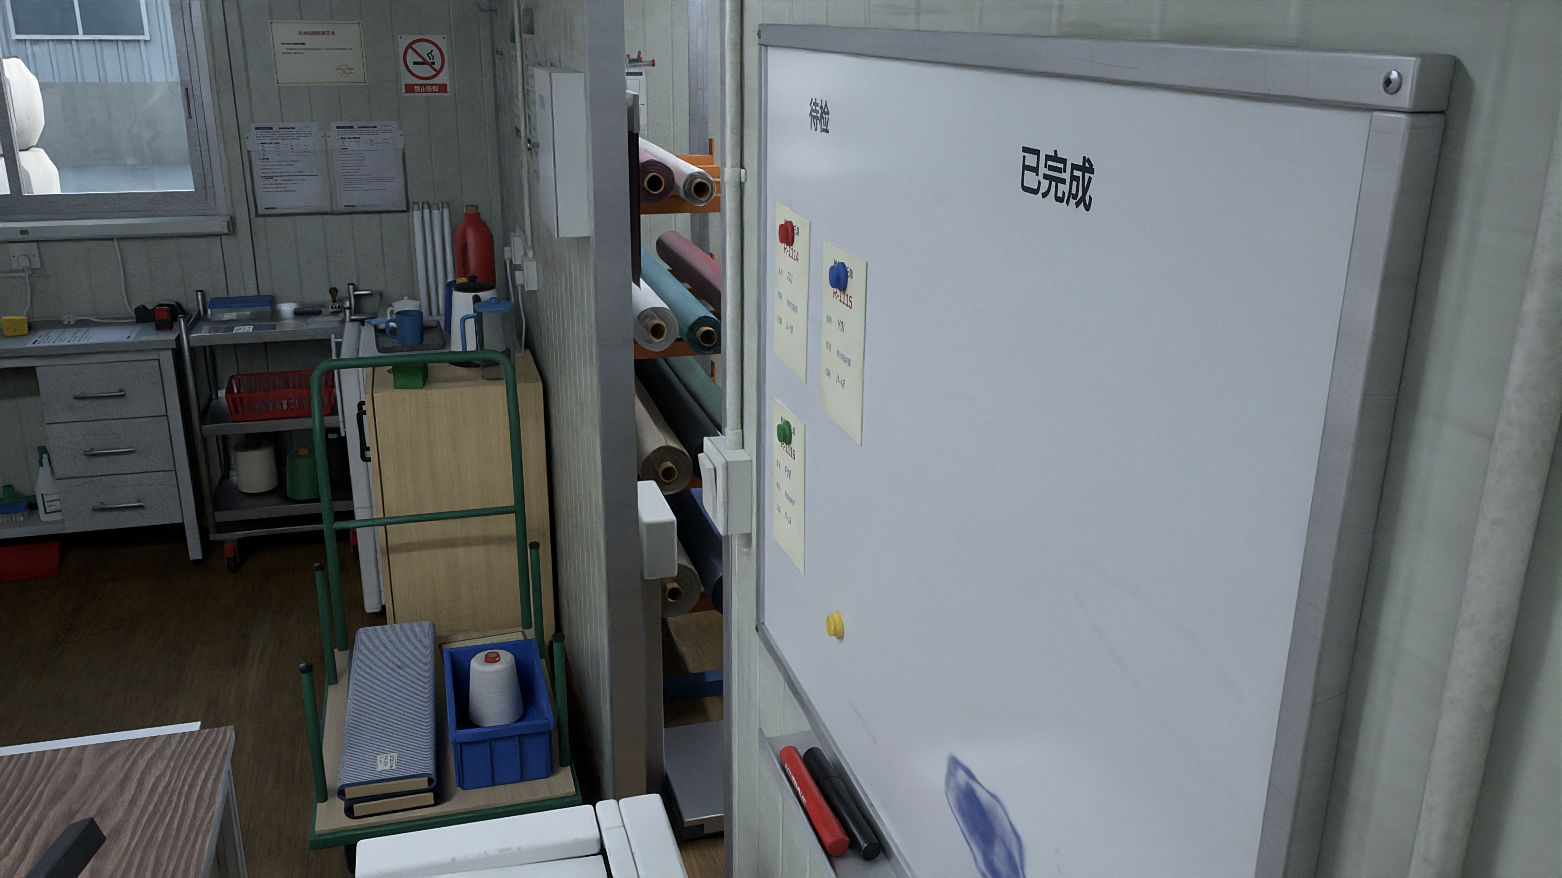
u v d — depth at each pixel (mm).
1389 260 421
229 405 4214
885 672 950
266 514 4246
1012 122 681
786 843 1333
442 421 3405
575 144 2362
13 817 1702
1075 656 661
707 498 1387
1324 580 462
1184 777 571
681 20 4570
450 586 3557
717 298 3379
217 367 4497
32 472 4434
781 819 1348
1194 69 513
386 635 3244
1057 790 693
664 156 3233
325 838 2621
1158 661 584
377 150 4415
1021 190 677
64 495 4137
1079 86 611
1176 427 555
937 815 870
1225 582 529
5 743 3279
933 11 798
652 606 2885
